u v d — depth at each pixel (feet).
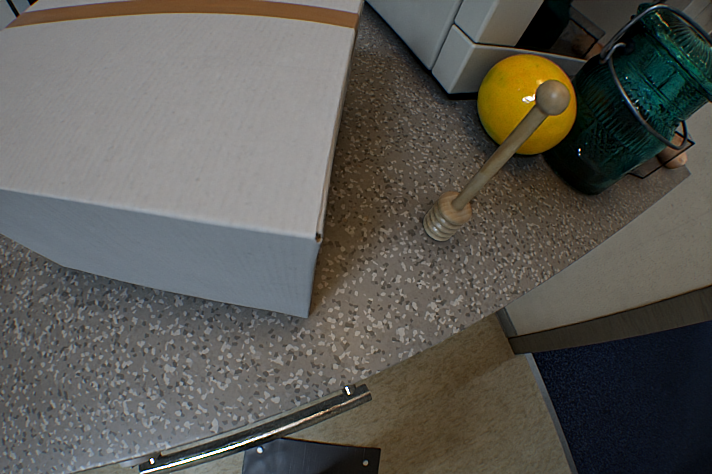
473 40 0.543
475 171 0.664
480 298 0.542
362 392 1.041
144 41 0.207
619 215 0.745
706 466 3.357
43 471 0.271
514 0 0.449
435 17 0.608
